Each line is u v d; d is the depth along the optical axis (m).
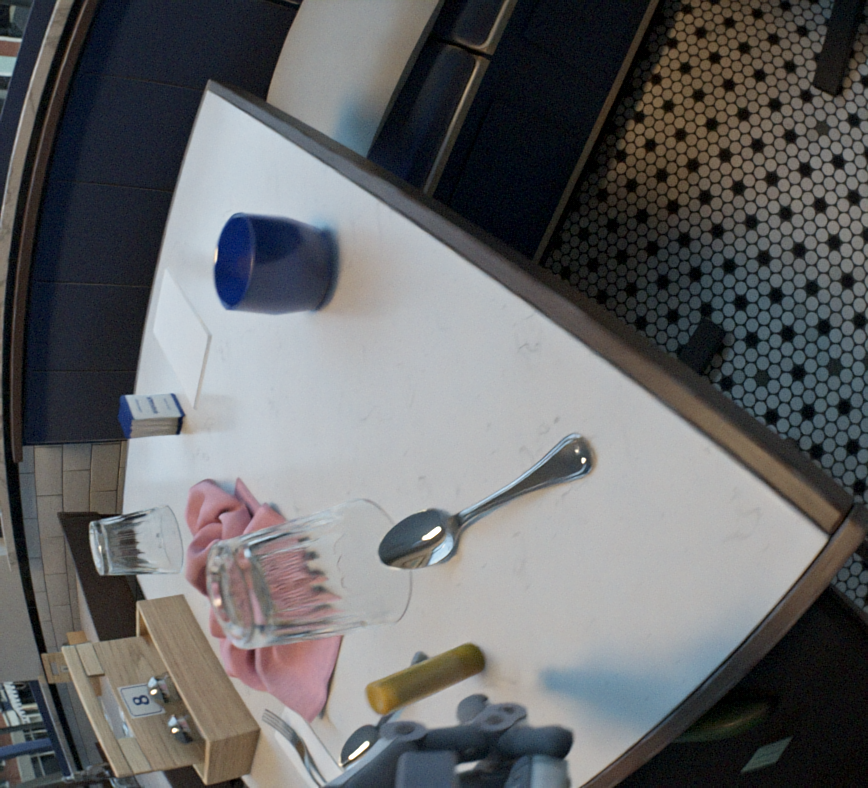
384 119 0.749
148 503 0.715
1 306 0.911
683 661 0.228
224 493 0.494
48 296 0.958
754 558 0.209
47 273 0.933
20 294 0.890
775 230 0.864
